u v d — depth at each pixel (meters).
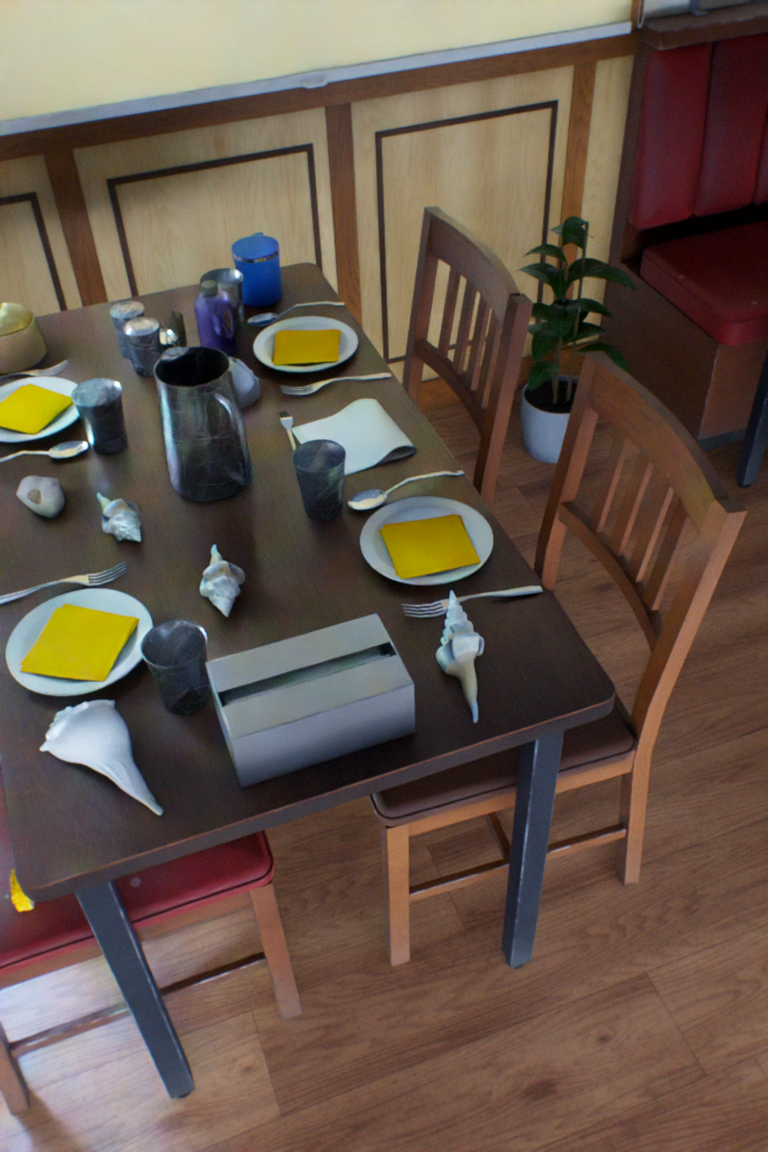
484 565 1.384
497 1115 1.586
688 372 2.617
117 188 2.257
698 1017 1.682
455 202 2.565
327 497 1.425
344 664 1.177
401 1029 1.686
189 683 1.172
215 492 1.491
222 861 1.403
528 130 2.509
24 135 2.107
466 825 1.959
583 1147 1.549
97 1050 1.679
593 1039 1.663
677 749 2.069
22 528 1.474
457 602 1.279
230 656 1.167
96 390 1.581
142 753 1.178
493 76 2.372
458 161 2.497
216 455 1.453
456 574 1.350
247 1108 1.606
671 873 1.871
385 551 1.401
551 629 1.295
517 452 2.796
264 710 1.108
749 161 2.664
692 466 1.339
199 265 2.437
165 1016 1.432
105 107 2.122
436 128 2.424
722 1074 1.617
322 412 1.657
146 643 1.180
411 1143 1.561
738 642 2.270
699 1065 1.628
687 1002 1.701
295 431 1.621
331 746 1.147
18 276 2.305
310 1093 1.619
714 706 2.144
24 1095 1.581
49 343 1.843
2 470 1.576
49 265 2.311
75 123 2.126
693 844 1.912
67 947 1.337
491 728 1.186
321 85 2.219
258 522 1.465
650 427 1.436
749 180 2.697
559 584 2.422
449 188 2.535
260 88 2.205
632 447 2.794
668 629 1.414
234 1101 1.614
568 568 2.460
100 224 2.295
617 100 2.540
